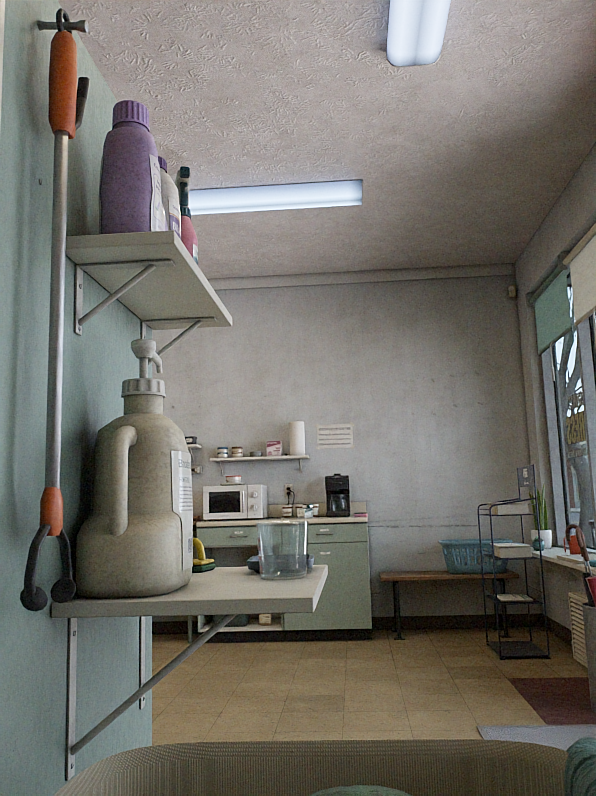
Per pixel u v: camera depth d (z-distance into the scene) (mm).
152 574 919
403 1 2735
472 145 4033
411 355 6025
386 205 4814
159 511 986
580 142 4038
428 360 6008
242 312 6188
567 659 4465
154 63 3197
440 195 4683
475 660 4518
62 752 911
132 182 1012
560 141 4019
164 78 3311
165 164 1217
